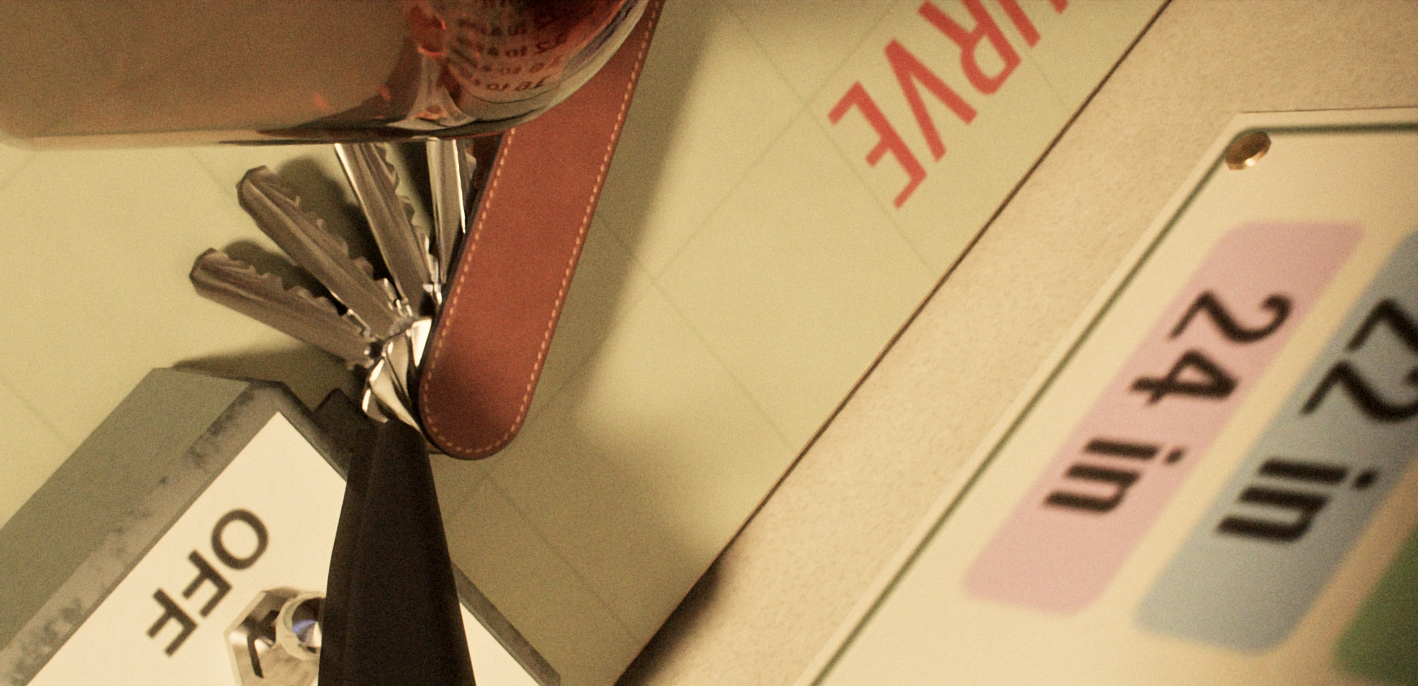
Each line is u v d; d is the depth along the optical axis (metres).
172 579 0.387
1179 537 0.422
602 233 0.483
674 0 0.489
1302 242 0.464
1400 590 0.380
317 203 0.450
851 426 0.516
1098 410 0.464
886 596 0.461
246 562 0.394
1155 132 0.529
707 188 0.496
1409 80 0.485
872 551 0.477
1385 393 0.417
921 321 0.530
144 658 0.386
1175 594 0.412
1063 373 0.480
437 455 0.466
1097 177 0.530
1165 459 0.440
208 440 0.393
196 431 0.396
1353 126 0.482
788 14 0.504
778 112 0.504
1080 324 0.489
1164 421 0.449
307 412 0.402
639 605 0.492
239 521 0.393
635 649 0.492
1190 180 0.503
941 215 0.529
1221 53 0.537
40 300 0.423
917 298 0.526
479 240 0.449
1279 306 0.453
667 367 0.493
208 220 0.439
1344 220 0.461
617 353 0.486
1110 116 0.546
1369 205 0.460
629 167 0.485
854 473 0.502
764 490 0.507
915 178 0.524
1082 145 0.544
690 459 0.497
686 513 0.497
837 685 0.450
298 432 0.398
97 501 0.399
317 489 0.400
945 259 0.530
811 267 0.511
